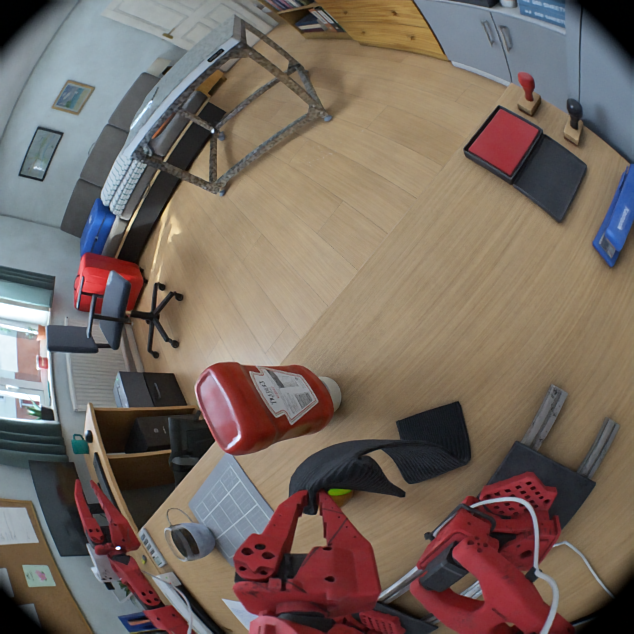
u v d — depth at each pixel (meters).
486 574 0.094
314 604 0.080
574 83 0.132
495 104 0.262
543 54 0.385
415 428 0.294
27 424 0.914
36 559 0.398
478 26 0.508
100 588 0.578
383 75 1.229
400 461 0.282
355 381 0.348
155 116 1.055
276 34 2.045
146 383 1.662
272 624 0.065
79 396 1.504
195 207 2.028
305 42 1.703
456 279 0.294
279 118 1.647
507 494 0.191
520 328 0.248
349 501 0.327
